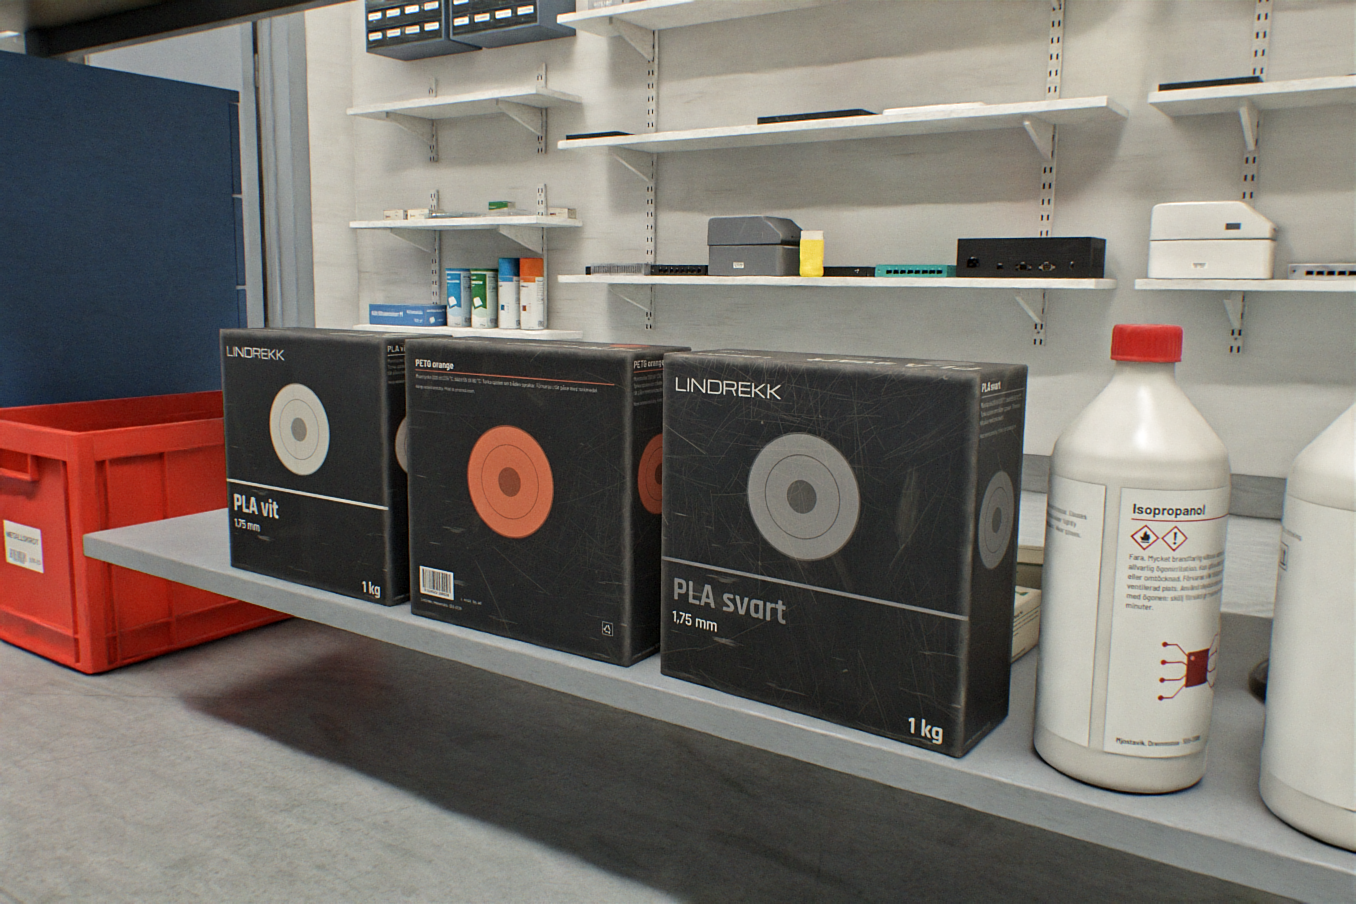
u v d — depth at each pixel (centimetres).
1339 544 48.0
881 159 243.3
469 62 309.5
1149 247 214.0
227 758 98.7
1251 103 191.4
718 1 243.1
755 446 64.2
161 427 121.4
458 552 79.1
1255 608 148.3
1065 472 55.1
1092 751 54.8
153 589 123.2
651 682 69.1
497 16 282.0
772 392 63.1
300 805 90.0
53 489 119.1
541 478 73.9
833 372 60.6
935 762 58.2
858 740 60.8
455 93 313.8
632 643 71.7
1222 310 207.9
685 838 85.4
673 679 69.7
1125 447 52.8
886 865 81.7
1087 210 219.8
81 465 114.3
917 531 58.5
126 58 359.0
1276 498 205.0
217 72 329.4
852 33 244.0
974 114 210.6
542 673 73.8
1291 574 50.6
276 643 129.9
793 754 63.1
